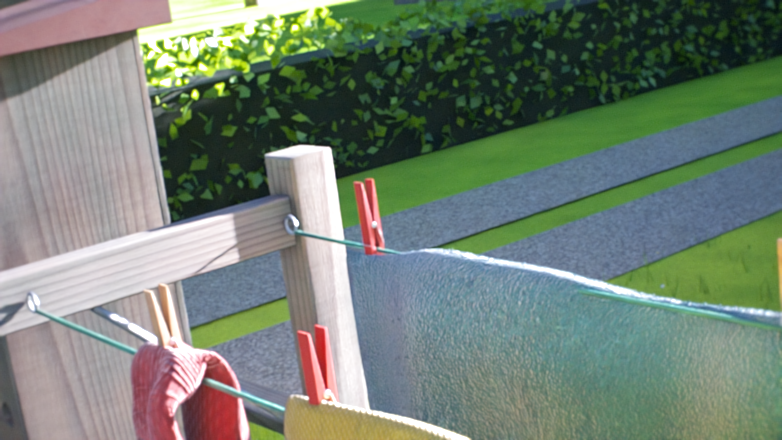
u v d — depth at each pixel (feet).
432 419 3.275
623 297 2.860
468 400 3.182
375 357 3.592
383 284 3.460
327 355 2.331
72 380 4.830
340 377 4.006
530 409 3.032
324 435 2.290
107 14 4.667
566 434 2.961
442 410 3.246
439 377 3.219
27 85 4.609
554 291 2.990
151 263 3.607
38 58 4.624
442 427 3.259
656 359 2.832
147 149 4.933
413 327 3.261
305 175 3.855
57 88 4.682
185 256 3.672
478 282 3.143
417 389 3.292
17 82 4.584
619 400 2.871
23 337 4.693
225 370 2.716
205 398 2.774
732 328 2.653
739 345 2.622
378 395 3.638
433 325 3.203
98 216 4.835
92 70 4.760
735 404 2.619
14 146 4.602
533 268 3.064
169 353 2.695
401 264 3.386
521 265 3.098
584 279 2.981
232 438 2.749
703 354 2.734
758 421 2.572
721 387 2.665
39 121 4.652
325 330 2.324
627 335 2.877
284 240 3.871
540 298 3.002
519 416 3.074
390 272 3.429
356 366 4.039
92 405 4.891
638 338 2.862
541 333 2.981
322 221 3.908
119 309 4.925
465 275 3.180
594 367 2.902
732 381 2.630
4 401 4.859
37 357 4.734
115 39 4.804
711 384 2.701
